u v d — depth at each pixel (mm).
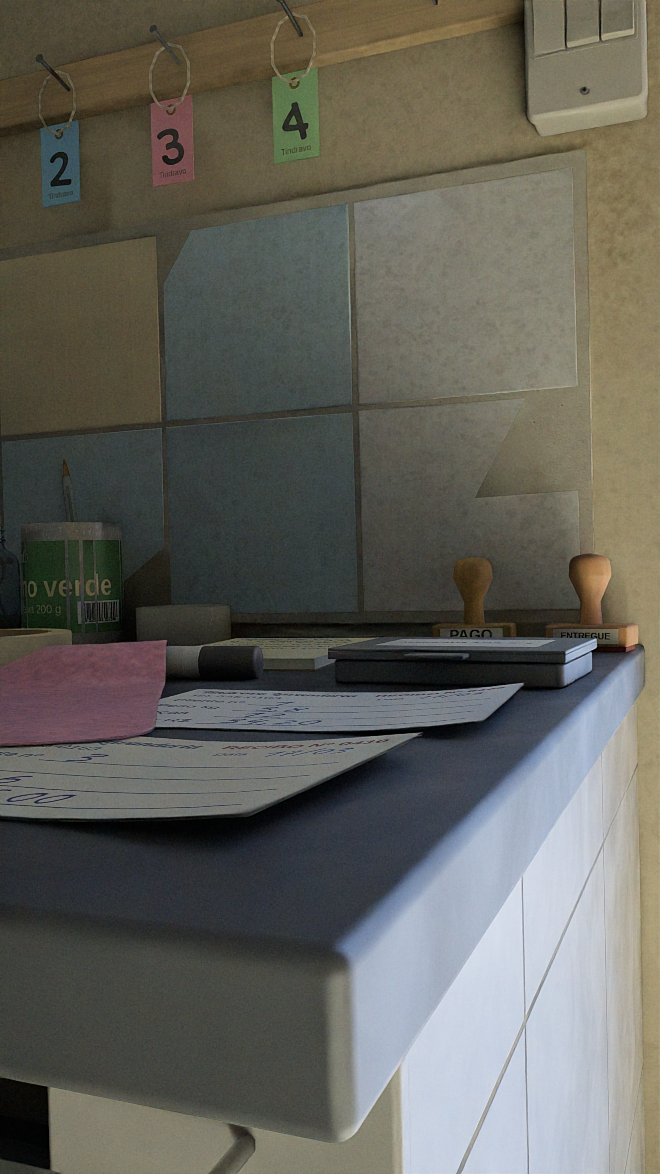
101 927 162
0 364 845
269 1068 150
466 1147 231
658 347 659
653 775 668
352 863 189
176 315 783
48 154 789
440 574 712
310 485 746
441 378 706
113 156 808
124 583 808
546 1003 332
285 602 755
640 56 624
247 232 758
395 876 181
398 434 720
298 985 148
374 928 159
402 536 721
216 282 769
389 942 163
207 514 777
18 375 838
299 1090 149
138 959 158
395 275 717
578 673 465
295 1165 191
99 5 808
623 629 602
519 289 685
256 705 405
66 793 249
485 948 252
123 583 808
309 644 634
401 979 169
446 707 366
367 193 723
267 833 212
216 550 776
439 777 263
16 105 817
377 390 724
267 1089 150
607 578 616
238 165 767
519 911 293
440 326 706
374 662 472
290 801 241
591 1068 432
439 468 710
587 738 391
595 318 673
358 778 265
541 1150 320
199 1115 156
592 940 442
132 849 203
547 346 679
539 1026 320
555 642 479
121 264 799
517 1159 285
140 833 215
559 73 642
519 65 687
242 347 762
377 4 704
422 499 715
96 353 810
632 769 632
